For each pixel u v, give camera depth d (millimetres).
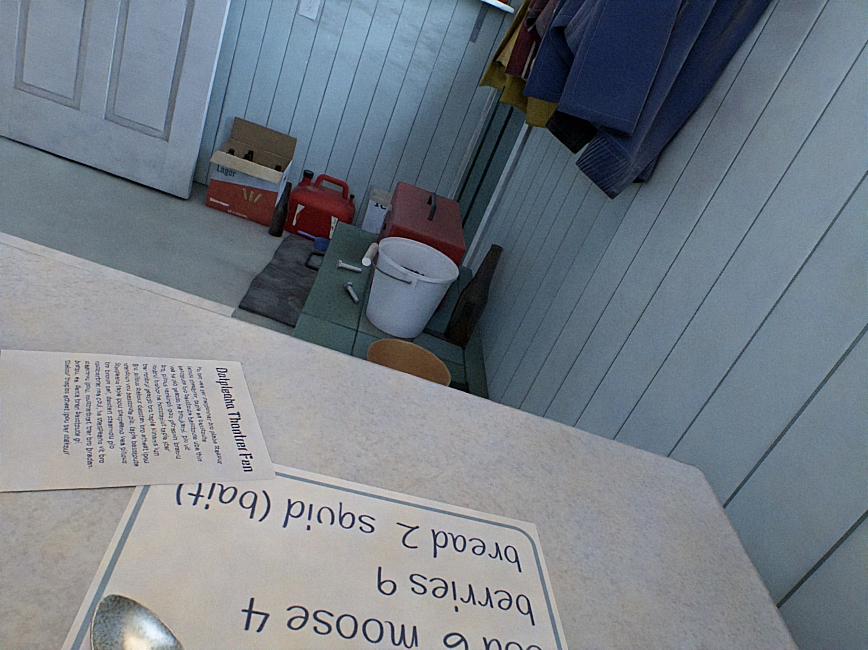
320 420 354
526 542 332
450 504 335
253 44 2487
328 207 2604
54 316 343
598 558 342
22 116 2374
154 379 330
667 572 354
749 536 469
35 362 308
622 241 863
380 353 1112
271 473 305
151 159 2459
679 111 773
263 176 2453
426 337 1331
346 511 303
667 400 634
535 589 306
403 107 2608
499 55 1298
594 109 718
